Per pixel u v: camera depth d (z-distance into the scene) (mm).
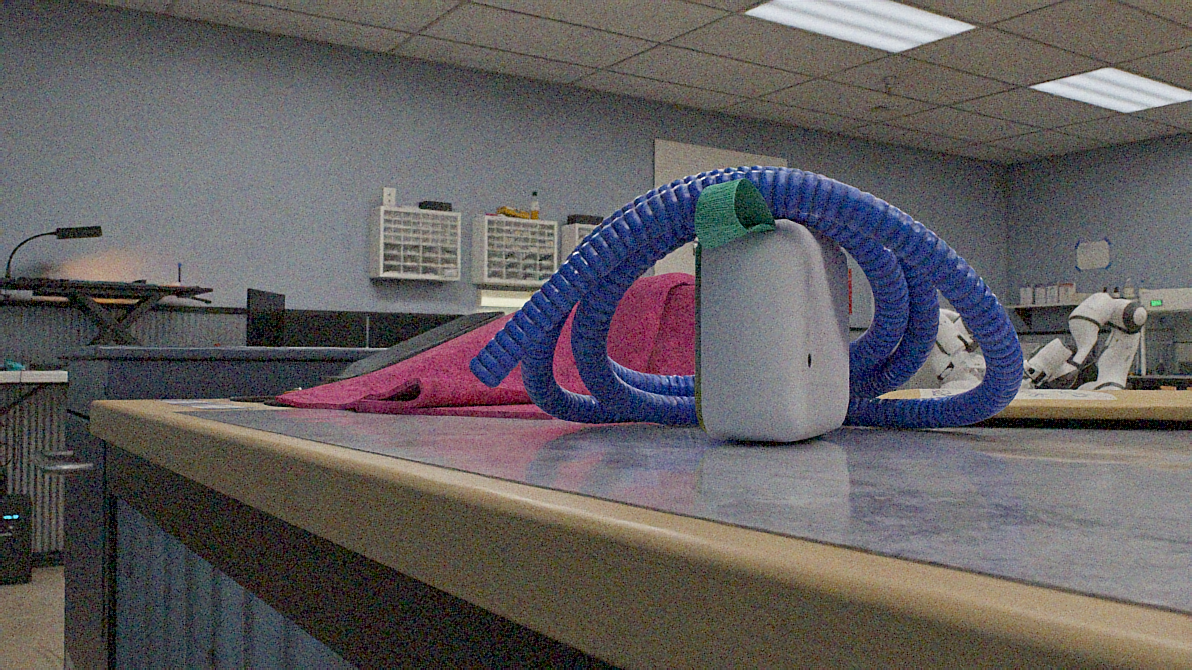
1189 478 275
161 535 721
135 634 778
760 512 213
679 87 6660
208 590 606
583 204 6661
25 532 4504
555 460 328
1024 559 161
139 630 776
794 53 5918
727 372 387
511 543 238
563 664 240
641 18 5332
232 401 847
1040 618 128
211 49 5396
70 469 920
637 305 795
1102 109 7143
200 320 5318
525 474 286
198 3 5097
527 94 6452
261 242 5517
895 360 479
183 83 5314
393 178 5944
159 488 657
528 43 5753
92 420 844
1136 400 502
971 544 174
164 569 671
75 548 1032
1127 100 6883
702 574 180
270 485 403
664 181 7004
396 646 324
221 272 5398
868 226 368
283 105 5601
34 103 4928
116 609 839
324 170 5719
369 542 313
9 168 4862
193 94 5341
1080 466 309
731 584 173
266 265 5529
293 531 416
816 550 173
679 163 7079
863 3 5079
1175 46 5709
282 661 449
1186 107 7063
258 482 418
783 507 220
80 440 1011
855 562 162
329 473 345
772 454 352
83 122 5047
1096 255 8421
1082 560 160
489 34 5596
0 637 3609
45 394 4906
